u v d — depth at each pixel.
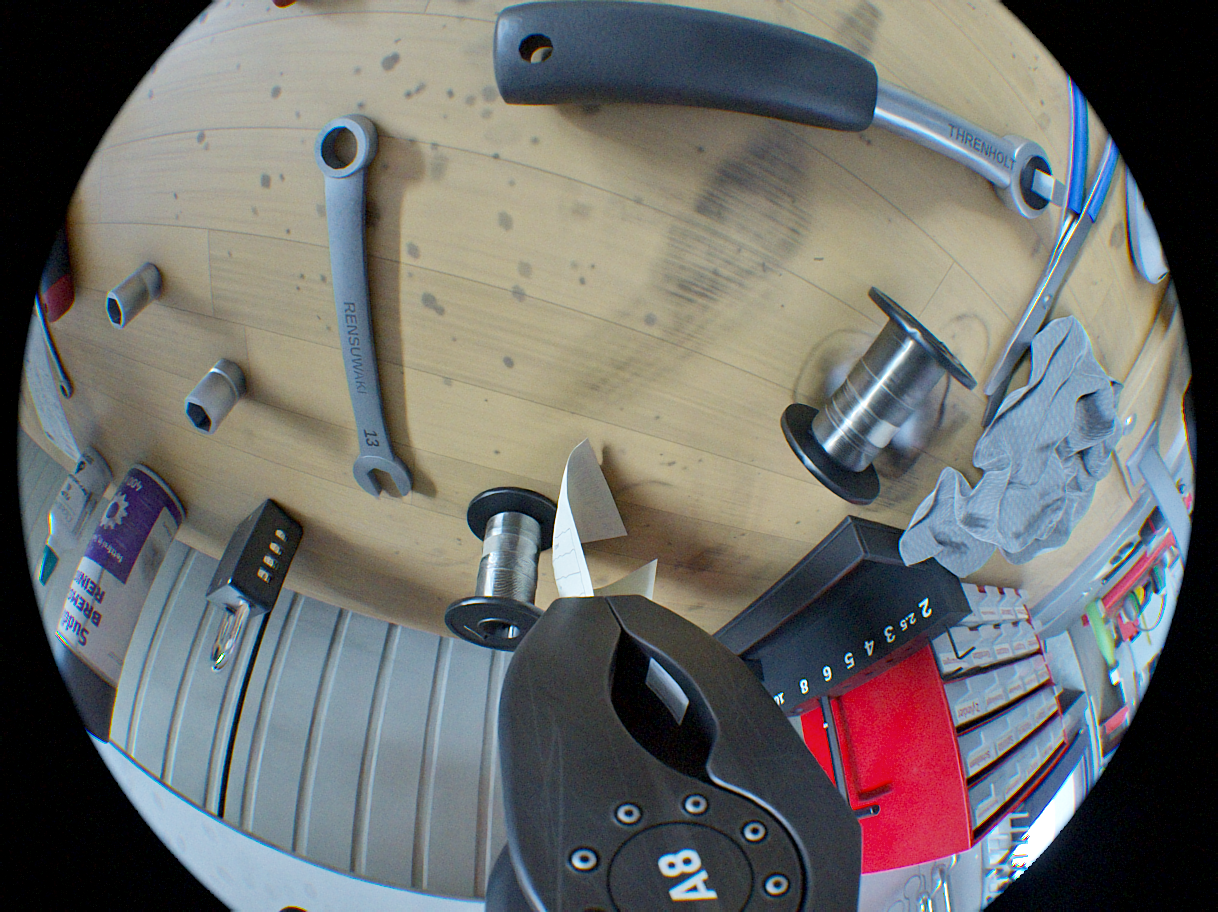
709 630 0.318
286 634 0.382
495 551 0.194
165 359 0.145
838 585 0.271
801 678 0.301
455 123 0.103
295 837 0.230
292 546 0.216
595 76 0.077
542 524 0.220
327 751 0.316
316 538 0.240
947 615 0.202
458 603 0.165
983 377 0.162
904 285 0.136
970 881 0.196
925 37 0.070
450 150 0.109
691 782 0.067
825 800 0.059
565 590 0.182
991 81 0.072
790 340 0.155
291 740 0.304
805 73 0.074
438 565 0.254
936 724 0.202
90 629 0.108
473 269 0.136
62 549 0.131
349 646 0.409
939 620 0.205
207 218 0.106
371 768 0.327
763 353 0.159
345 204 0.110
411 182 0.114
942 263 0.128
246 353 0.150
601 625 0.120
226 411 0.147
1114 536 0.322
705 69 0.076
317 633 0.401
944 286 0.134
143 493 0.187
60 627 0.084
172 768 0.194
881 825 0.197
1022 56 0.055
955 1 0.052
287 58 0.074
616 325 0.152
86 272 0.096
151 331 0.133
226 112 0.080
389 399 0.171
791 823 0.055
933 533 0.237
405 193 0.116
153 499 0.194
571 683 0.092
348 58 0.081
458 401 0.173
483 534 0.226
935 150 0.099
